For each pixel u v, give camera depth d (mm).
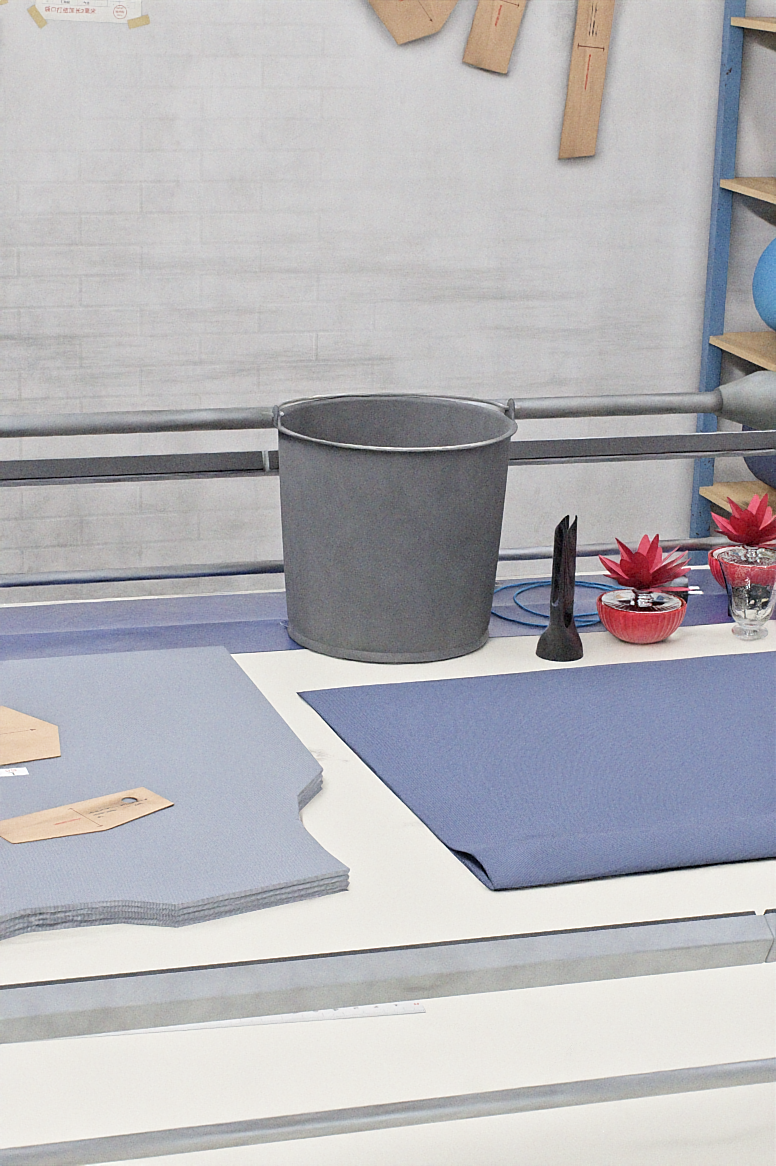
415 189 5152
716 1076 1831
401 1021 2014
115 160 4954
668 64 5238
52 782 2449
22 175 4909
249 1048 1960
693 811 2475
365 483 2843
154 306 5060
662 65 5235
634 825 2432
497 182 5200
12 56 4839
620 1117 1869
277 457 3134
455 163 5162
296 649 2962
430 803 2476
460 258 5223
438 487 2851
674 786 2542
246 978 1655
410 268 5197
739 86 5240
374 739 2653
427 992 1697
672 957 1741
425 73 5090
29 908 2153
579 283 5317
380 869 2319
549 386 5363
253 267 5098
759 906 2262
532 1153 1812
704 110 5291
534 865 2298
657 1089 1818
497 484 2919
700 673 2908
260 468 3125
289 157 5056
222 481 5206
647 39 5209
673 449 3287
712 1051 1979
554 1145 1824
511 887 2274
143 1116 1848
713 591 3257
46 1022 1614
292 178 5070
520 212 5234
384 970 1679
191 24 4923
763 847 2367
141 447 5134
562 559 2899
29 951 2122
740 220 5386
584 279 5318
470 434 3065
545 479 5421
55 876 2221
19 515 5099
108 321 5041
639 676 2890
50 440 5074
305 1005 1673
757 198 5383
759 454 3342
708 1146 1830
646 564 2995
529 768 2581
